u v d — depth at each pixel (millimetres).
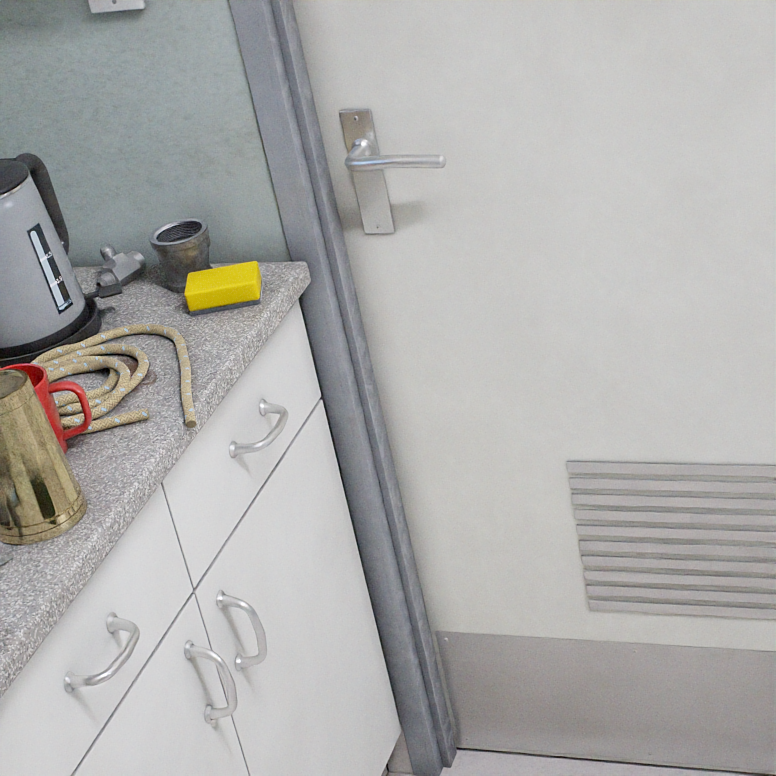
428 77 2095
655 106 2020
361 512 2417
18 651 1599
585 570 2418
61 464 1737
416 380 2341
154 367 2023
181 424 1896
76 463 1862
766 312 2117
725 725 2489
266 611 2156
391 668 2560
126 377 1966
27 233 2035
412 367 2332
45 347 2081
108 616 1797
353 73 2124
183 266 2167
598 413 2275
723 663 2430
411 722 2606
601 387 2252
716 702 2472
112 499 1783
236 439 2074
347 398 2318
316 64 2134
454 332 2280
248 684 2110
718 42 1955
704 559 2346
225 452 2047
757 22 1929
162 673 1908
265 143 2146
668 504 2311
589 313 2198
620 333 2199
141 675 1865
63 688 1718
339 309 2271
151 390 1975
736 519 2289
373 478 2388
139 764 1862
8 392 1689
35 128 2253
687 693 2480
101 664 1786
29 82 2218
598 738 2583
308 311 2262
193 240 2151
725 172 2036
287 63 2103
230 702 1980
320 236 2211
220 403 2034
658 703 2508
